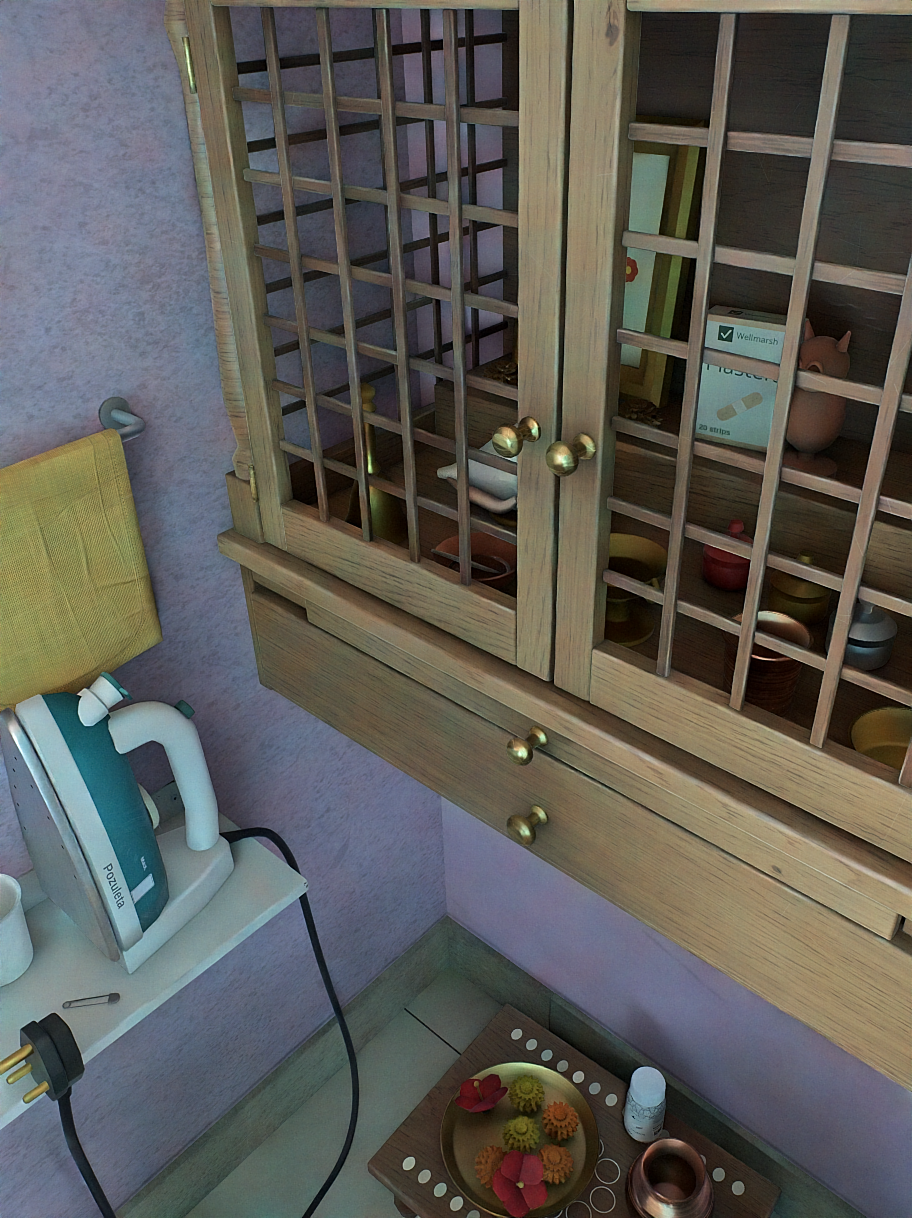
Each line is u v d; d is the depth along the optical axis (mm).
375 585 687
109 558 796
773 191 718
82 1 685
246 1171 1307
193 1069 1188
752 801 523
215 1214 1263
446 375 565
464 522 601
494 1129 1232
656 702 551
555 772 625
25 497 725
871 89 647
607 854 624
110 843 794
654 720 558
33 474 723
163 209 782
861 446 742
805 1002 559
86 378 783
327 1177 1297
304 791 1162
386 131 515
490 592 620
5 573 734
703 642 643
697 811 550
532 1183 1158
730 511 720
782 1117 1174
